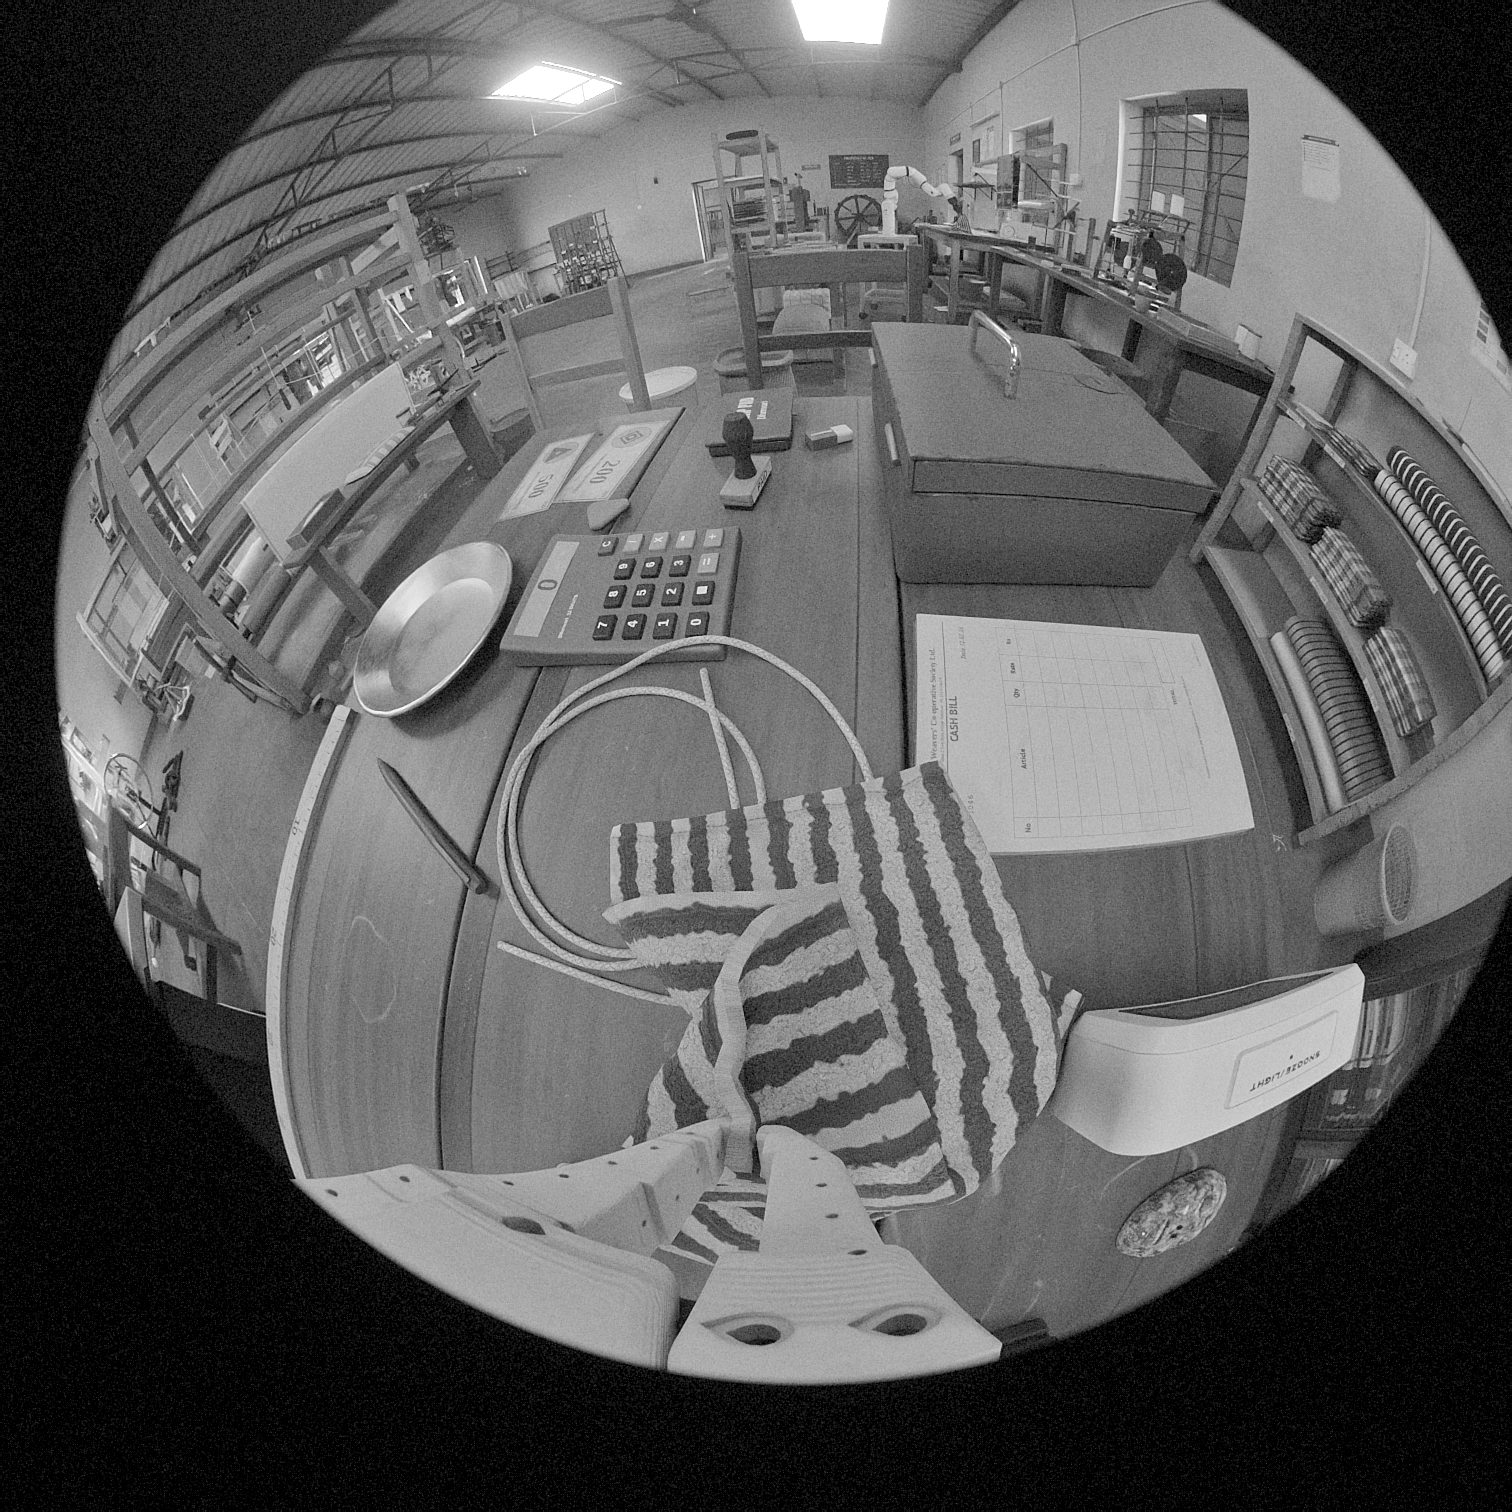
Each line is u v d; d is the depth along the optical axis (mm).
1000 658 219
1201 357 880
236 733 1075
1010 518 220
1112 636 221
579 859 179
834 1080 73
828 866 162
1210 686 193
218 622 676
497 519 363
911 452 198
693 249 7651
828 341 876
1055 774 179
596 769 208
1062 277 1420
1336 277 368
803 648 245
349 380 1348
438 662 258
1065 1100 83
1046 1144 82
